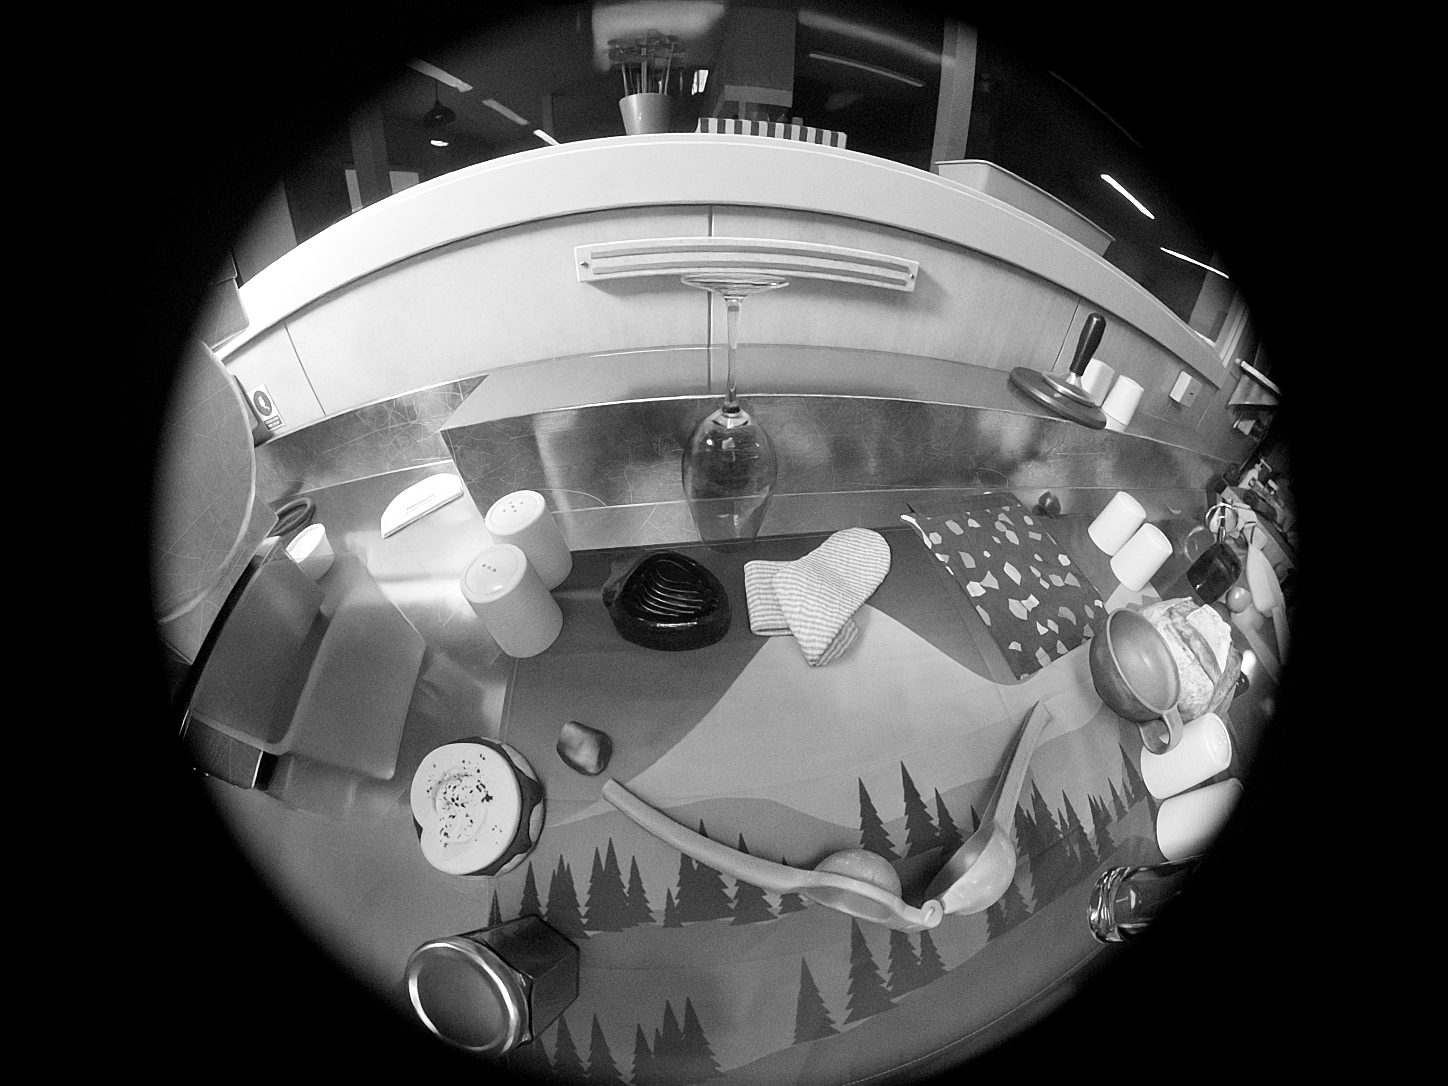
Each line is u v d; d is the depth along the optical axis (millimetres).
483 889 143
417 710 220
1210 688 150
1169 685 175
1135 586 302
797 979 119
